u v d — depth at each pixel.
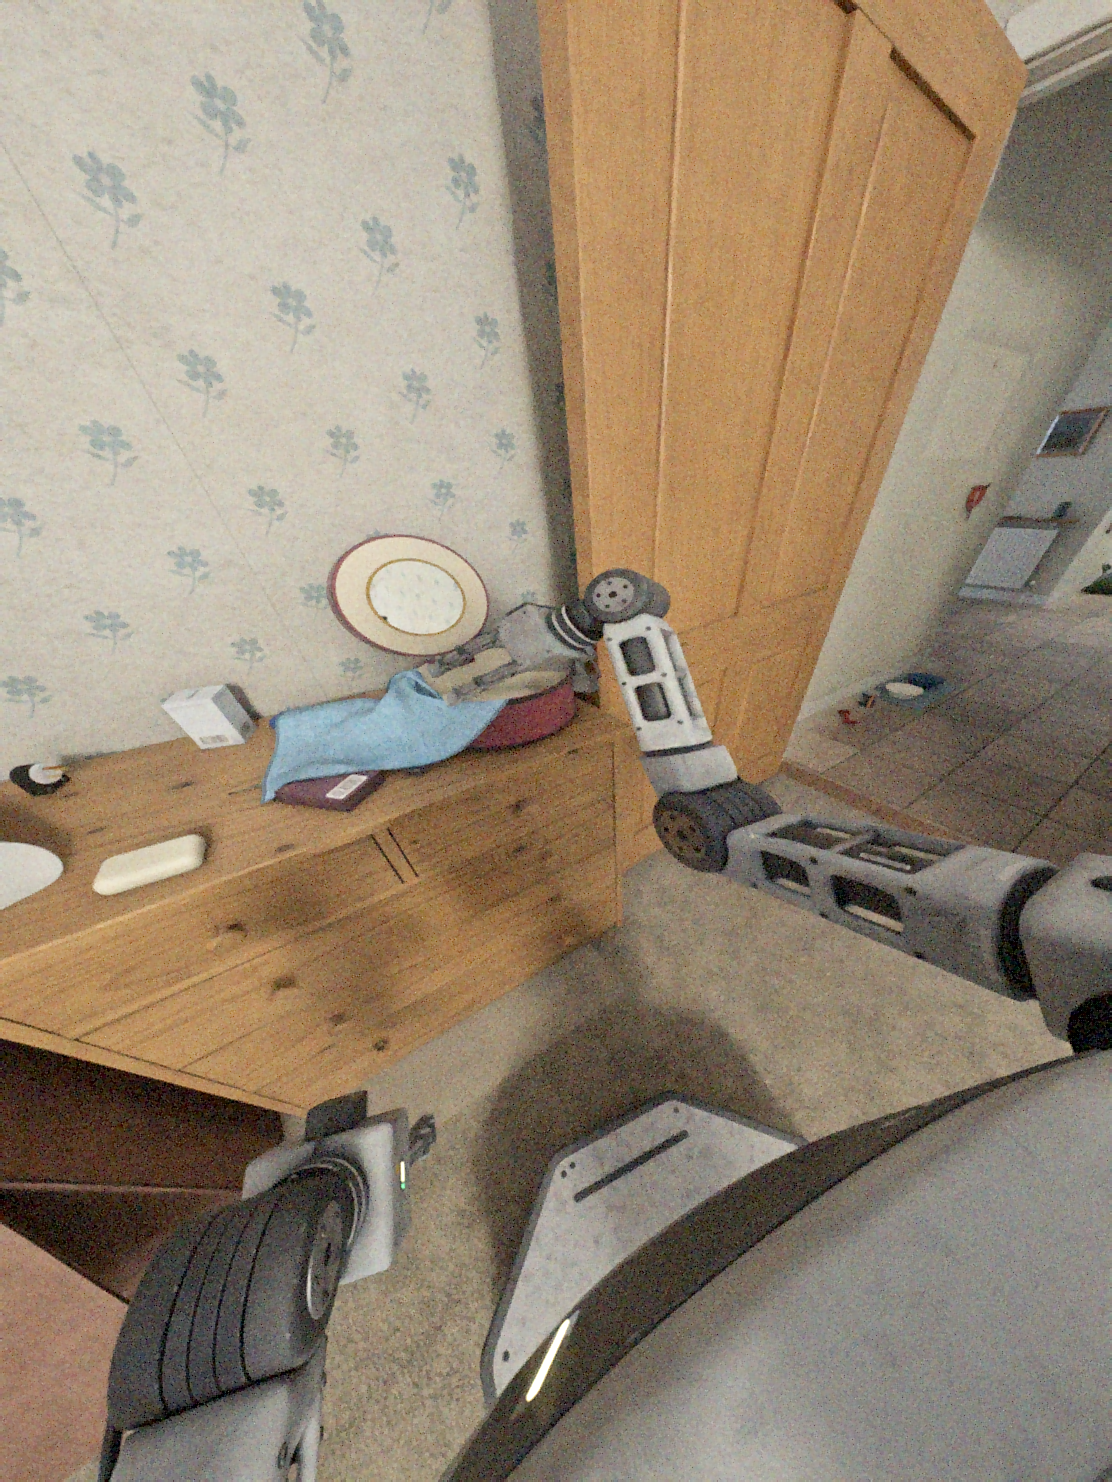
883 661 2.447
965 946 0.225
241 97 0.463
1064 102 1.043
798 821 0.377
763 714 1.421
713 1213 0.141
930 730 2.086
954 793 1.676
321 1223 0.225
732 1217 0.115
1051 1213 0.066
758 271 0.596
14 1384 0.424
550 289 0.698
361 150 0.524
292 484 0.657
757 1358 0.056
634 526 0.691
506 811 0.673
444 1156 0.819
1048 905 0.199
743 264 0.578
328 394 0.624
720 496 0.778
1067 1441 0.051
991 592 4.058
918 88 0.606
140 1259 0.633
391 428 0.685
